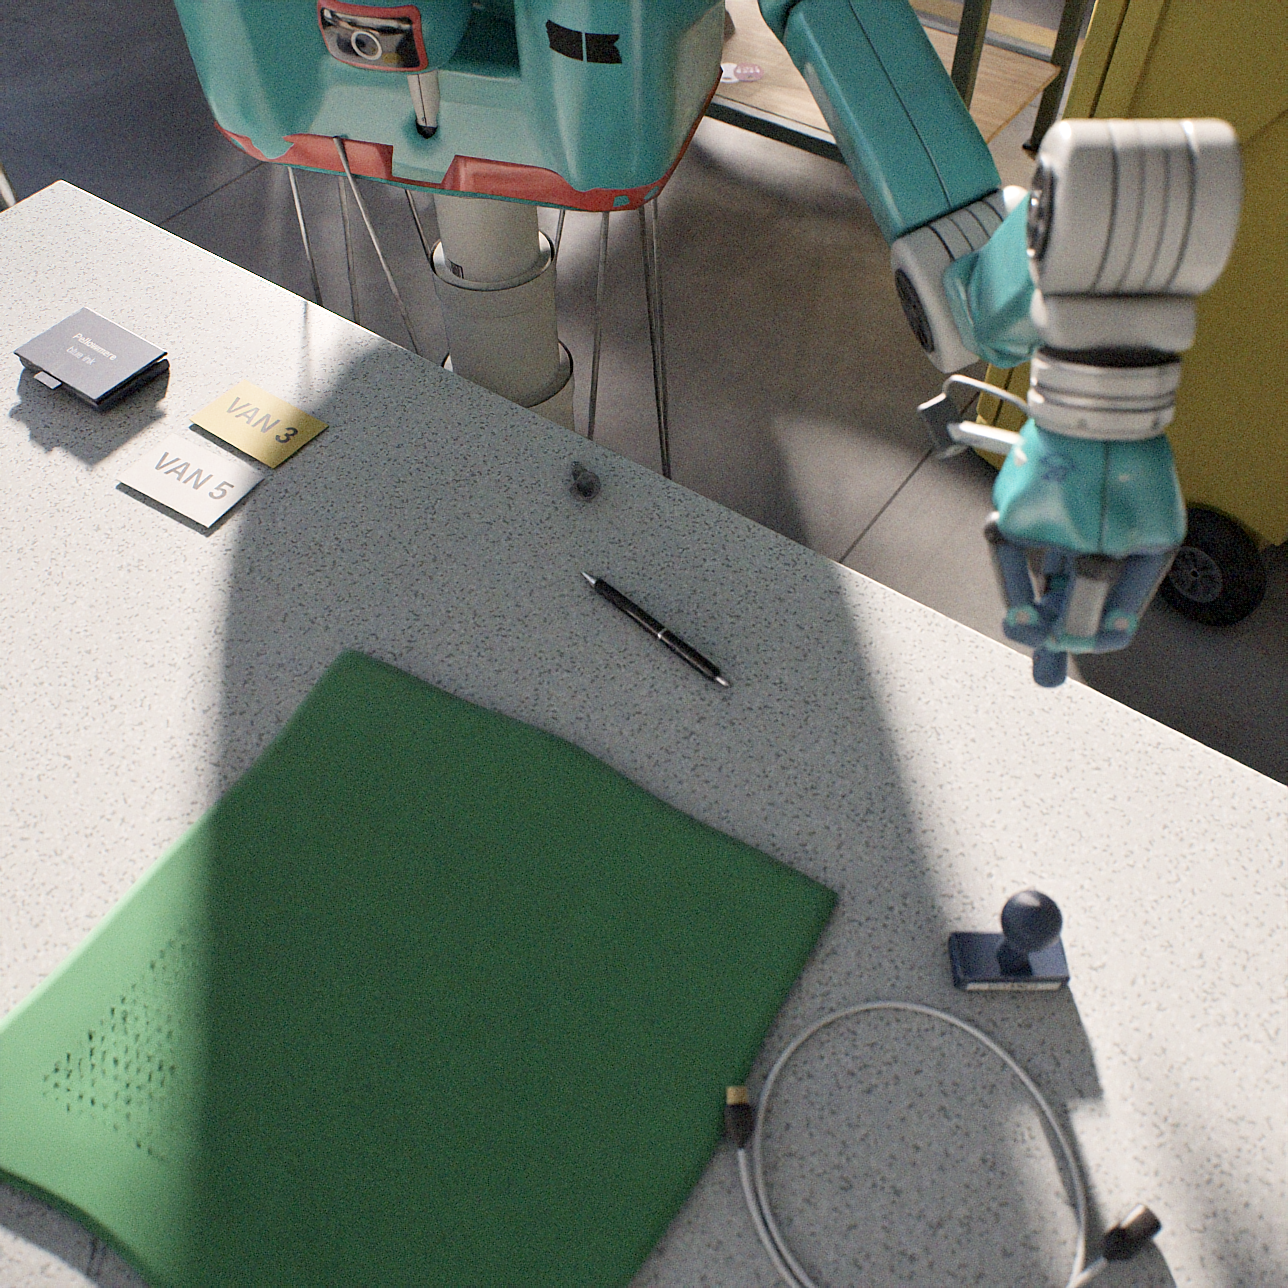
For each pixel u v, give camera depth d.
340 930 0.665
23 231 1.114
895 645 0.789
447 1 0.844
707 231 2.622
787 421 2.228
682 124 0.943
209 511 0.874
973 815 0.709
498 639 0.798
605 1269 0.555
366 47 0.851
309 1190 0.580
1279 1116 0.597
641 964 0.650
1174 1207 0.571
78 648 0.799
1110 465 0.480
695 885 0.678
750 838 0.702
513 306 1.152
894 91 0.746
